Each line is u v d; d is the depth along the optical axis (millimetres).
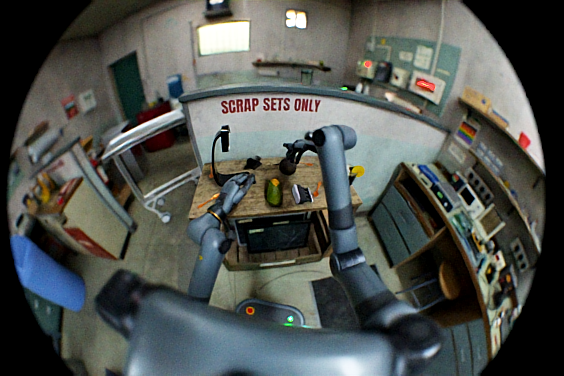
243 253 1196
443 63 525
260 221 1102
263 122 719
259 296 1022
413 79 921
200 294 328
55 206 387
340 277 335
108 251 852
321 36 1711
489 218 404
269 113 687
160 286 157
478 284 277
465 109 531
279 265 1142
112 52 970
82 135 1174
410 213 920
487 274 272
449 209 598
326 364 80
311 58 2042
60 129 652
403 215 995
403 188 992
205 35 1554
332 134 335
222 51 1884
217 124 685
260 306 775
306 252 1219
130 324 93
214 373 70
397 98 1275
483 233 446
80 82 726
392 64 1148
